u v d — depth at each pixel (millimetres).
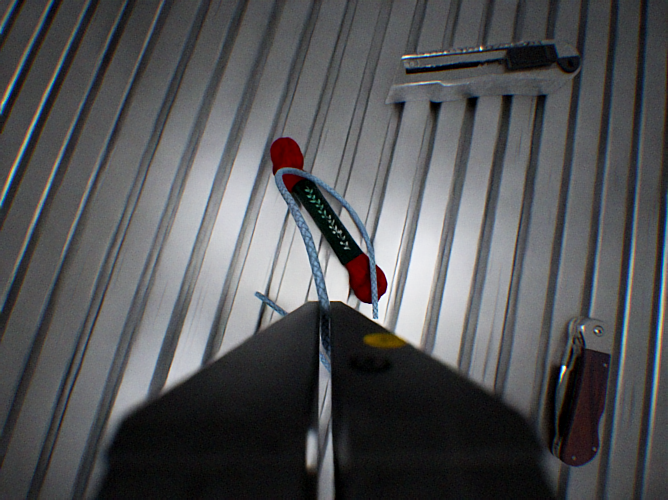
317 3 262
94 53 232
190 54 249
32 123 222
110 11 238
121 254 212
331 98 237
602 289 228
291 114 234
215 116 230
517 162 238
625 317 227
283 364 53
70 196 216
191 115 229
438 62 224
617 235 234
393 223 226
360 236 223
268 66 238
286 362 54
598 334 207
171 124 227
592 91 252
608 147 246
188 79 233
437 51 224
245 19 243
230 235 218
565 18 261
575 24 260
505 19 257
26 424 194
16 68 227
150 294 209
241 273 215
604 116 256
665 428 216
